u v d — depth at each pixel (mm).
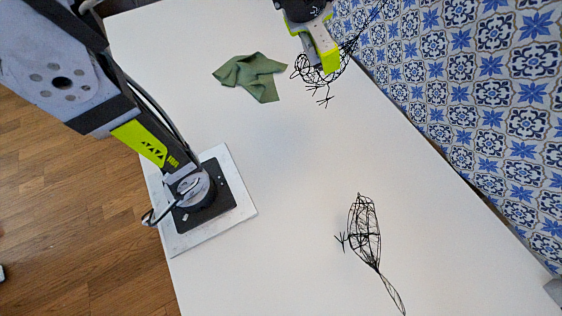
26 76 150
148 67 734
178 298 455
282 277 467
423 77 539
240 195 529
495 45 385
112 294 1107
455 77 469
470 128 494
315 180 556
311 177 560
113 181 1361
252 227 511
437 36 465
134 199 1310
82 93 179
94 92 184
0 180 1379
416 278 461
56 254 1191
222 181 522
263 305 447
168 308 1077
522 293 446
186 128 629
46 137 1506
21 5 126
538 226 452
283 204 532
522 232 485
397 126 618
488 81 417
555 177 395
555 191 404
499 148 448
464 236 494
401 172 560
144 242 1207
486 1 374
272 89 681
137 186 1344
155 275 1138
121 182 1357
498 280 457
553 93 350
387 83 641
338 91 675
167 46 775
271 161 581
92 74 173
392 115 634
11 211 1295
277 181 557
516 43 358
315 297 451
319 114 640
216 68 726
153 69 729
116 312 1074
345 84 686
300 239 498
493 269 465
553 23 315
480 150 485
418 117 597
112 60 228
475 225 503
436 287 454
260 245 494
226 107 658
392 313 437
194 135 619
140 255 1180
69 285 1127
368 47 666
